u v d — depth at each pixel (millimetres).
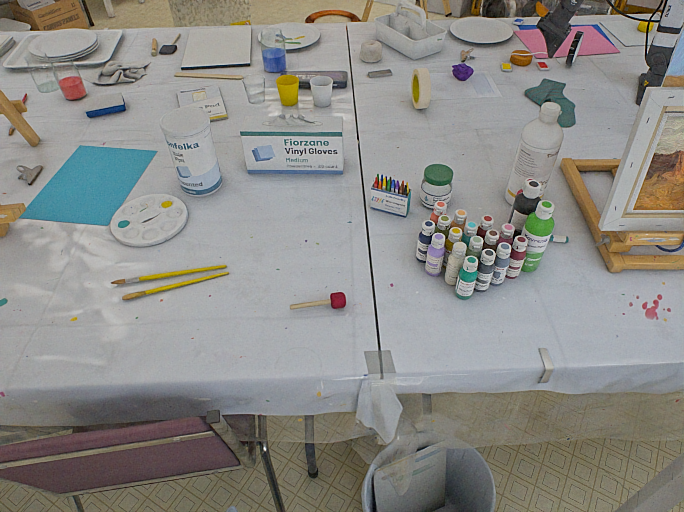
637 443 1538
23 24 3371
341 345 936
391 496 1286
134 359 921
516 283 1034
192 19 3140
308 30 1874
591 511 1408
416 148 1366
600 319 970
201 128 1115
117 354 929
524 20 1939
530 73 1648
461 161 1323
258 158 1262
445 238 1043
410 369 900
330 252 1101
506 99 1537
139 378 894
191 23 3153
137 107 1531
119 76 1630
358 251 1102
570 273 1051
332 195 1234
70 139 1416
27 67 1703
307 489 1458
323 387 901
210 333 958
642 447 1530
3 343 948
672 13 1385
